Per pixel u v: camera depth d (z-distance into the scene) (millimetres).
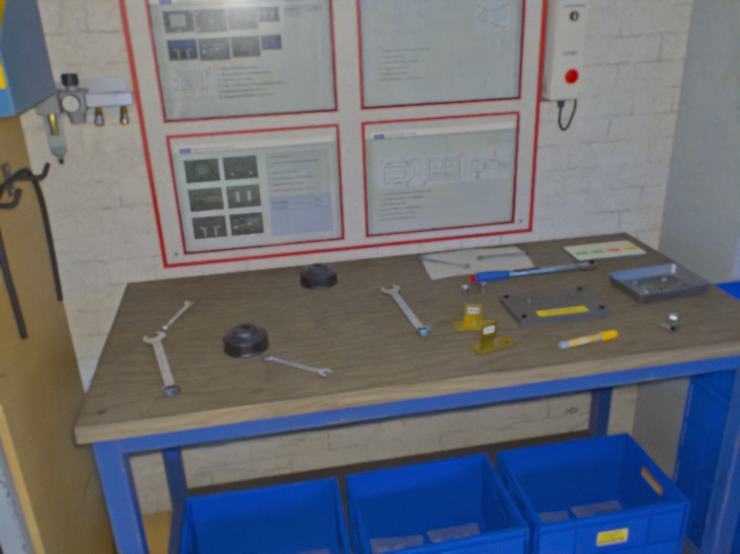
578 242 2031
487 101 1883
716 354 1449
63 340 1746
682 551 1831
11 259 1441
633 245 1973
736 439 1591
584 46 1829
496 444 2287
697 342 1448
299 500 1827
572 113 1965
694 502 1967
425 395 1352
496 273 1774
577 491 2004
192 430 1312
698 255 2002
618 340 1469
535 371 1379
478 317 1570
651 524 1700
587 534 1683
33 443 1456
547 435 2322
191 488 2138
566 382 1434
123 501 1341
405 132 1877
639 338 1473
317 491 1825
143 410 1285
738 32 1749
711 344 1438
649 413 2355
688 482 1989
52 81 1366
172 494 2083
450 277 1821
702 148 1935
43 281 1637
